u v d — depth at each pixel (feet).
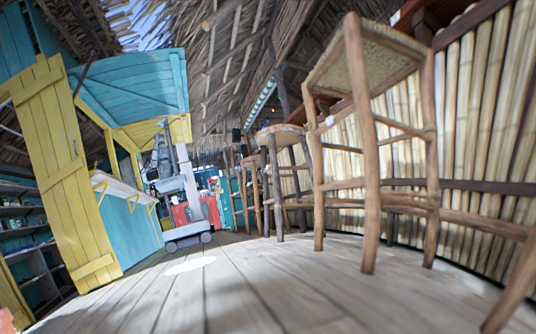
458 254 1.402
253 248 3.309
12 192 2.047
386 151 1.614
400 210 1.869
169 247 5.484
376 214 1.149
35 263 3.882
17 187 2.061
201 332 1.144
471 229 1.041
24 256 3.240
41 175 1.550
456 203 1.075
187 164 4.261
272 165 2.612
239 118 7.068
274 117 6.790
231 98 4.519
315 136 1.354
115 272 3.708
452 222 1.162
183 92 2.335
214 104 4.556
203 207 12.432
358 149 1.445
